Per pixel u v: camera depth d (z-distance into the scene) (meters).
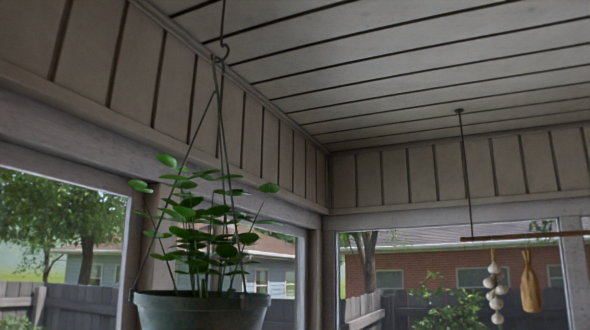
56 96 0.731
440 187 1.942
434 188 1.955
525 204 1.766
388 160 2.098
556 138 1.747
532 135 1.800
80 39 0.798
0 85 0.669
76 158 0.837
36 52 0.702
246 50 1.218
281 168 1.673
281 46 1.195
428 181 1.977
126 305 0.959
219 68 1.292
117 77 0.889
